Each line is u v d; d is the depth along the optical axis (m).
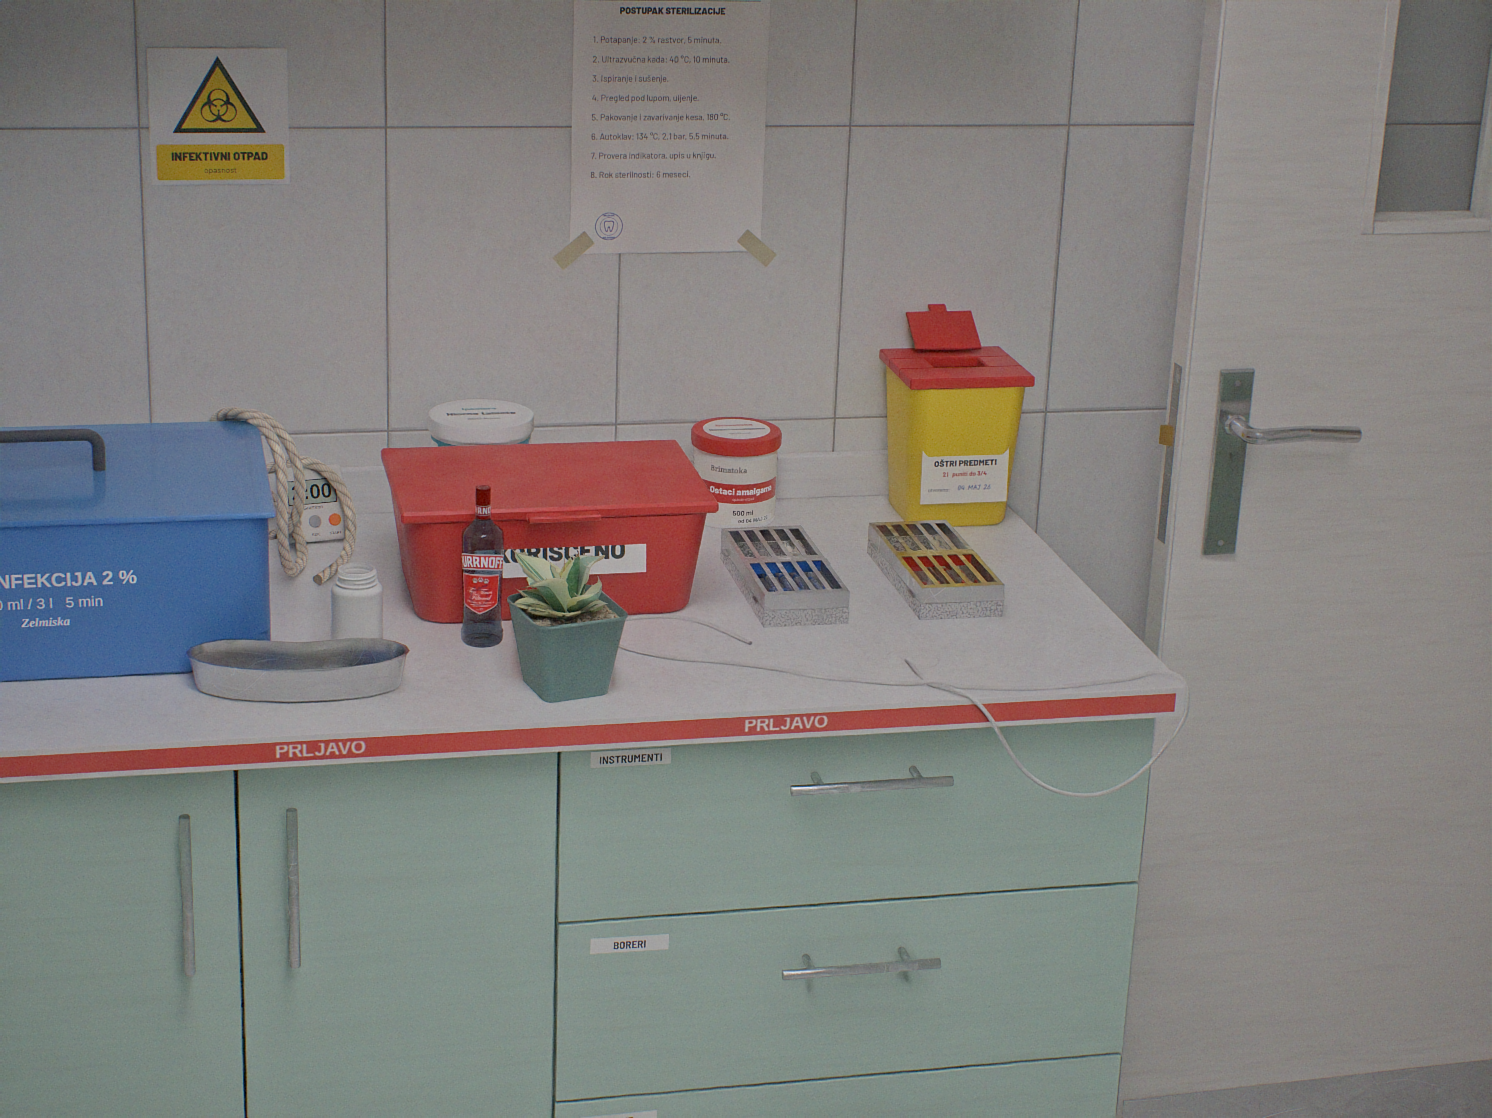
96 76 2.646
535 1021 2.484
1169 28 2.883
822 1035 2.559
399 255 2.778
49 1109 2.402
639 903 2.465
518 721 2.335
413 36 2.703
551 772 2.400
